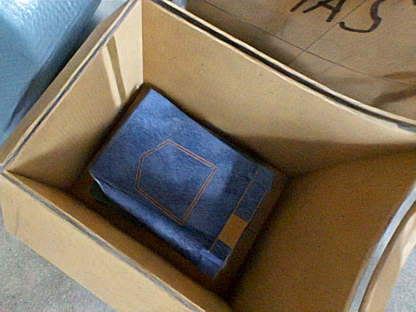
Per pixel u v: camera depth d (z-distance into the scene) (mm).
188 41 377
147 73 531
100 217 469
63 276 528
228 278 521
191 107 547
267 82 356
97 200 517
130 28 379
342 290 290
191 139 499
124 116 591
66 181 511
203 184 480
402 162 331
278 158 520
